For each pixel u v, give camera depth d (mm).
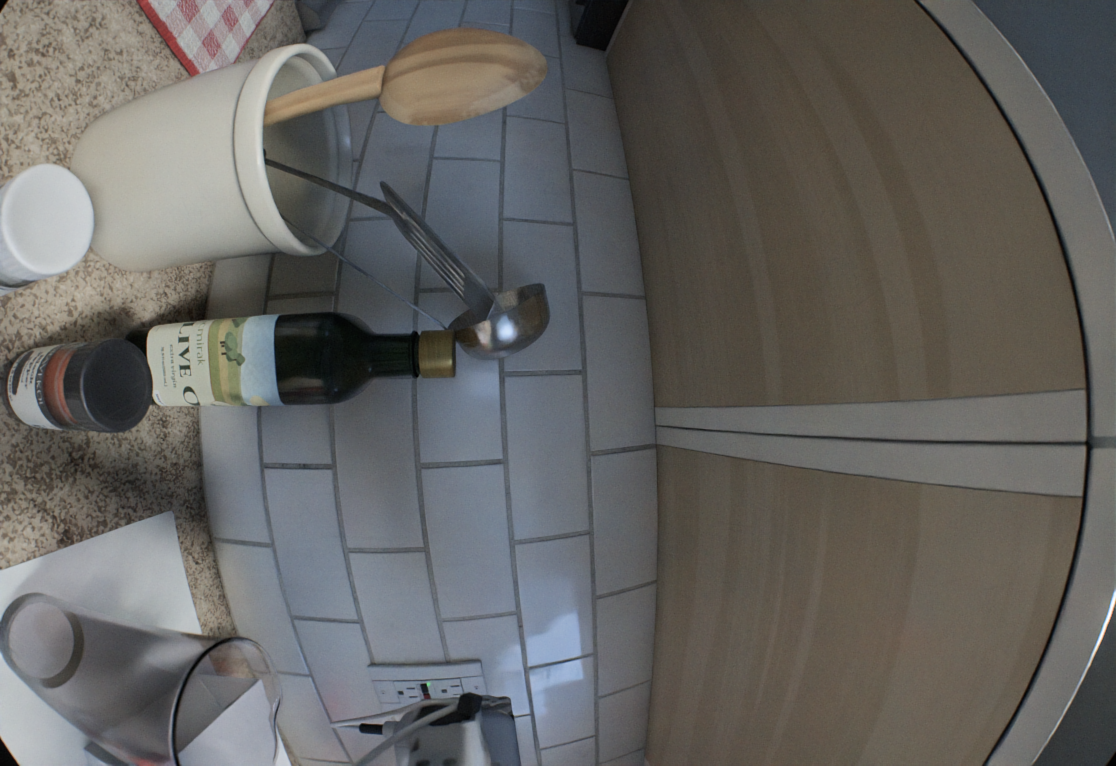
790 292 156
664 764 223
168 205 87
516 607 256
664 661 263
